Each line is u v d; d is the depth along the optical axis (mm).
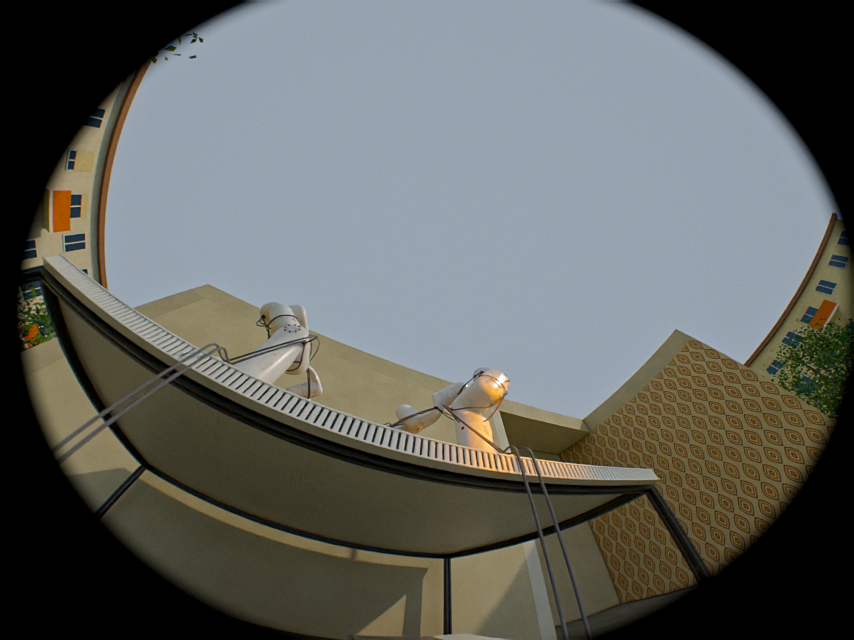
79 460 384
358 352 2590
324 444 293
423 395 2378
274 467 397
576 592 123
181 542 430
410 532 600
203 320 1793
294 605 409
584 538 1710
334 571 645
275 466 393
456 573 807
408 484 391
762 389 1208
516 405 2907
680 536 266
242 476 452
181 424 359
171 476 625
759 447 979
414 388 2426
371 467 309
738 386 1453
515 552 1015
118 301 244
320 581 570
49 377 501
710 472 1251
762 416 1097
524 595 703
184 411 332
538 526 213
